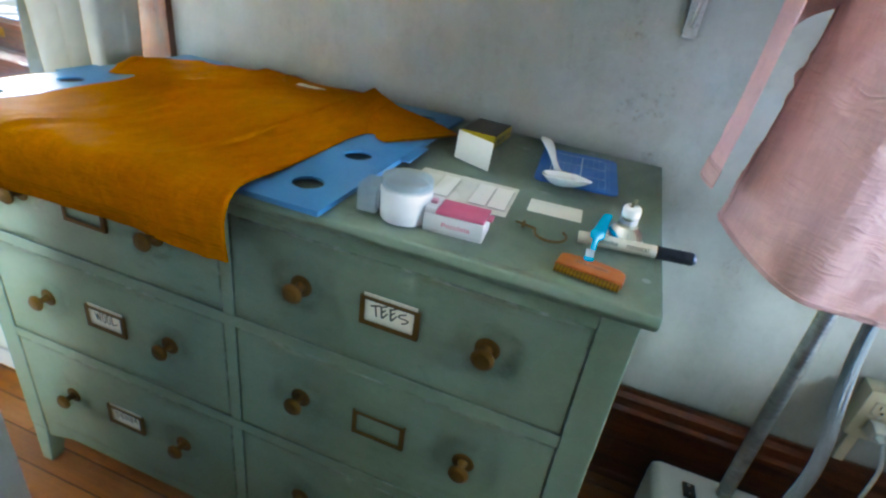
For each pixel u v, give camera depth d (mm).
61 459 1177
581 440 641
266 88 1046
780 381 937
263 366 794
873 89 563
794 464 1150
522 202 743
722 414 1181
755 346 1092
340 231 619
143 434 986
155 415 954
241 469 928
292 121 871
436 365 674
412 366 689
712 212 1014
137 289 821
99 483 1140
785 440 1150
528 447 677
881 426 1013
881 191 590
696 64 923
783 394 936
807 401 1101
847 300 660
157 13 1242
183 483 1022
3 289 955
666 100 962
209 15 1218
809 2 611
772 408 955
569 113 1030
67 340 952
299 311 720
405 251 599
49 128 693
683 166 998
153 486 1150
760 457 1167
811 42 856
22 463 1158
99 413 1019
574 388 616
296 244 673
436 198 629
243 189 640
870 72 564
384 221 633
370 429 768
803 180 632
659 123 982
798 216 643
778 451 1153
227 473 950
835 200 612
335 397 766
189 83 977
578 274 570
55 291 902
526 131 1073
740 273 1042
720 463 1211
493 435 689
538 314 591
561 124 1044
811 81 626
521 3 980
